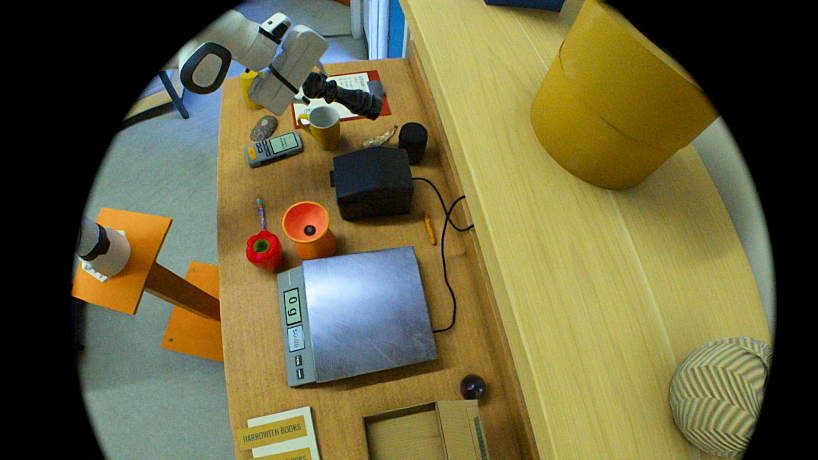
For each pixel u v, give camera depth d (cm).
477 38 24.2
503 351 74.7
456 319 82.2
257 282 78.1
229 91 93.4
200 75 48.3
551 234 19.6
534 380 17.0
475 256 81.1
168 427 141.9
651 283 19.7
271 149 86.6
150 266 88.3
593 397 17.1
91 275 84.4
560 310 18.2
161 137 184.3
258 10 230.7
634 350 18.2
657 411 17.4
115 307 83.4
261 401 70.8
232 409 69.4
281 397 71.7
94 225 72.7
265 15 228.8
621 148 17.7
